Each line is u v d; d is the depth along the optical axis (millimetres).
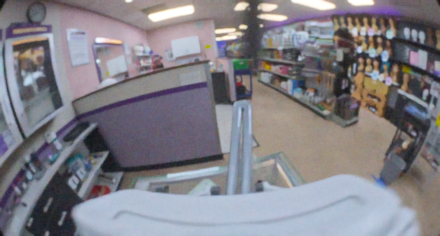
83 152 1178
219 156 1778
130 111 1315
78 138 877
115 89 1174
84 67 1288
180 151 1650
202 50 4659
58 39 664
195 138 1599
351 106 1724
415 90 823
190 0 2303
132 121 1369
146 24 3196
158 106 1353
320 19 3283
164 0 1987
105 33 1698
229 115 2951
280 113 2757
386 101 1726
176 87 1302
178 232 51
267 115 2748
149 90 1261
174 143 1585
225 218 61
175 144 1593
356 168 1155
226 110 3200
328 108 2280
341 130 1894
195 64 1234
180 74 1247
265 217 57
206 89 1364
